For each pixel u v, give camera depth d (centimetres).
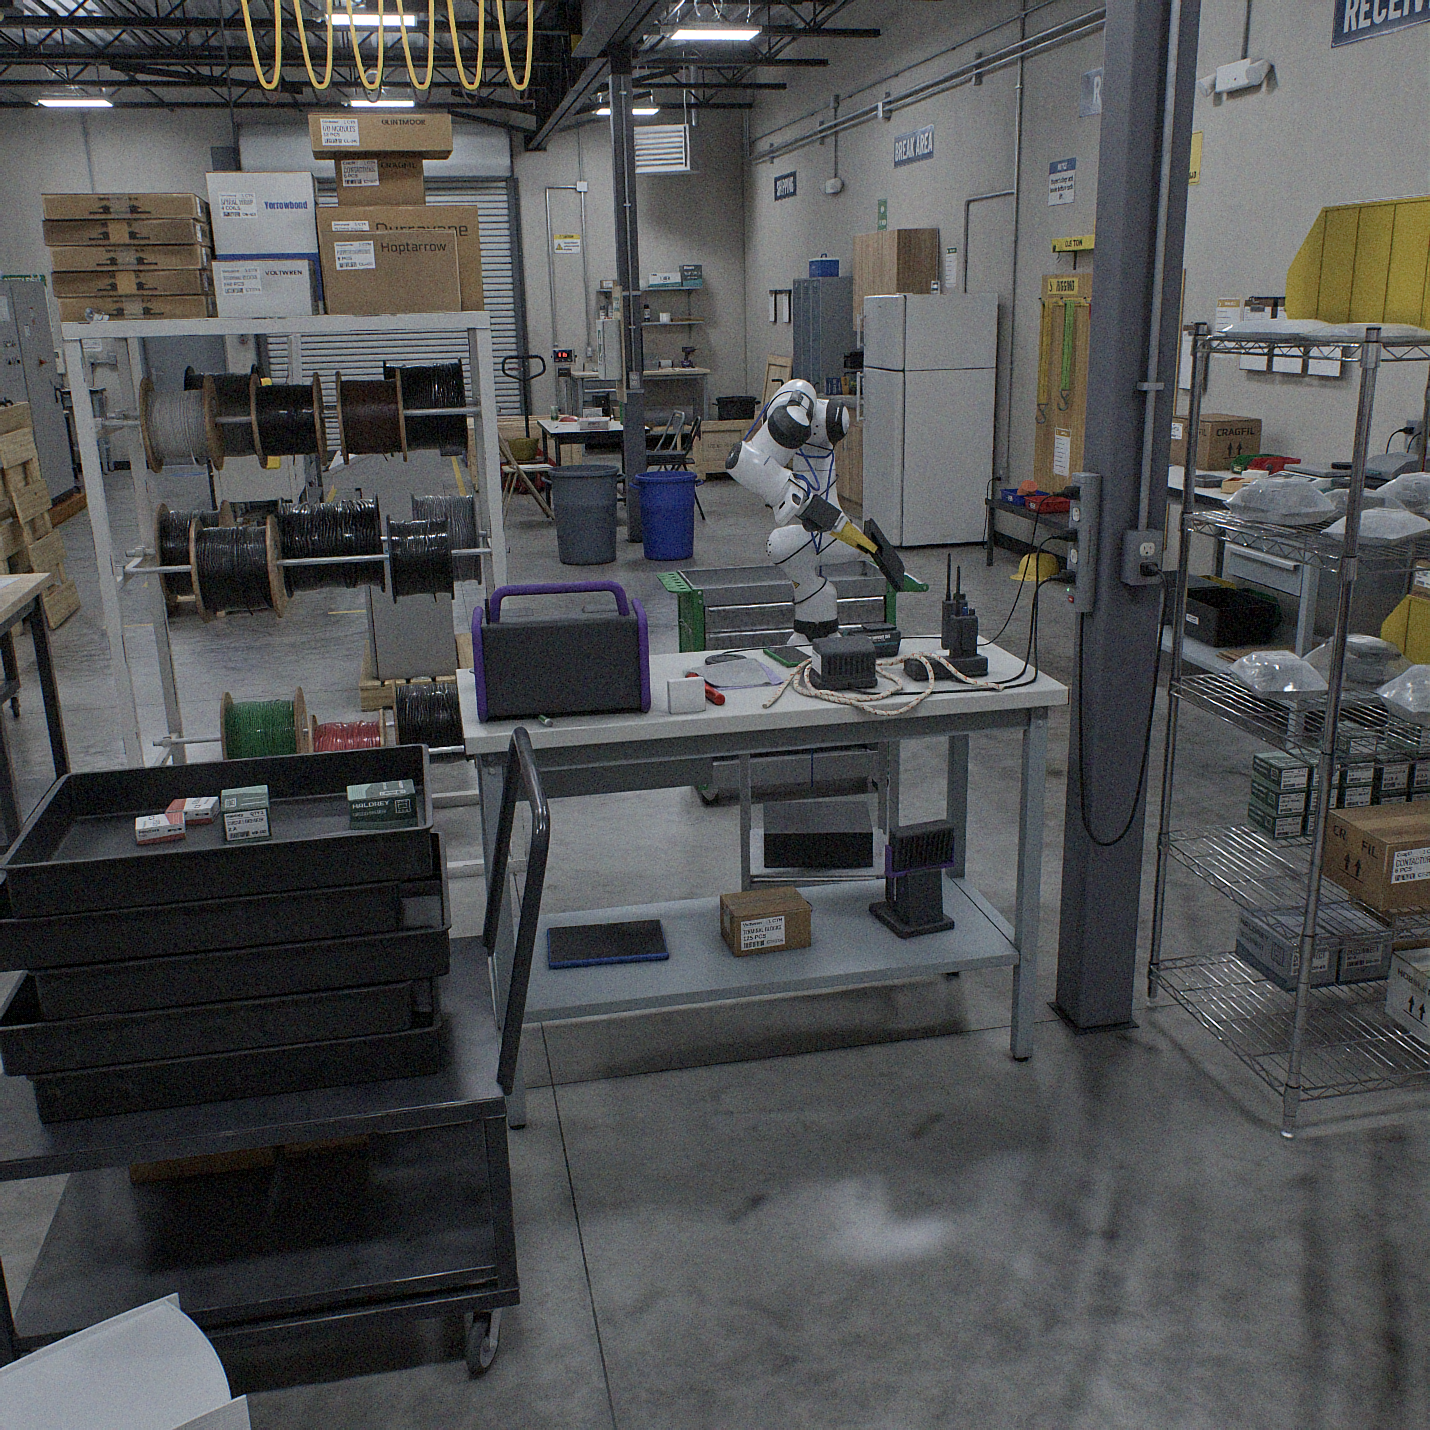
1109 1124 300.1
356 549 439.7
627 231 960.2
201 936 212.6
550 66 1298.5
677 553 948.6
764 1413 224.9
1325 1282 251.2
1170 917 397.4
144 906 209.4
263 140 1460.9
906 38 1069.1
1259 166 643.7
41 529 836.0
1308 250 294.8
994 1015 346.2
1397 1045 328.2
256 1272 228.6
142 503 449.6
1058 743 550.9
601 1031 343.1
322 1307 227.3
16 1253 267.4
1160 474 301.5
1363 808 306.0
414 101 1373.3
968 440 951.1
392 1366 236.7
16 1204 282.1
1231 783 502.4
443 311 392.9
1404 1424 219.7
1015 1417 222.9
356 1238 236.3
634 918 338.7
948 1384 229.9
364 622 788.7
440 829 476.9
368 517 441.0
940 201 1028.1
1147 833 458.5
